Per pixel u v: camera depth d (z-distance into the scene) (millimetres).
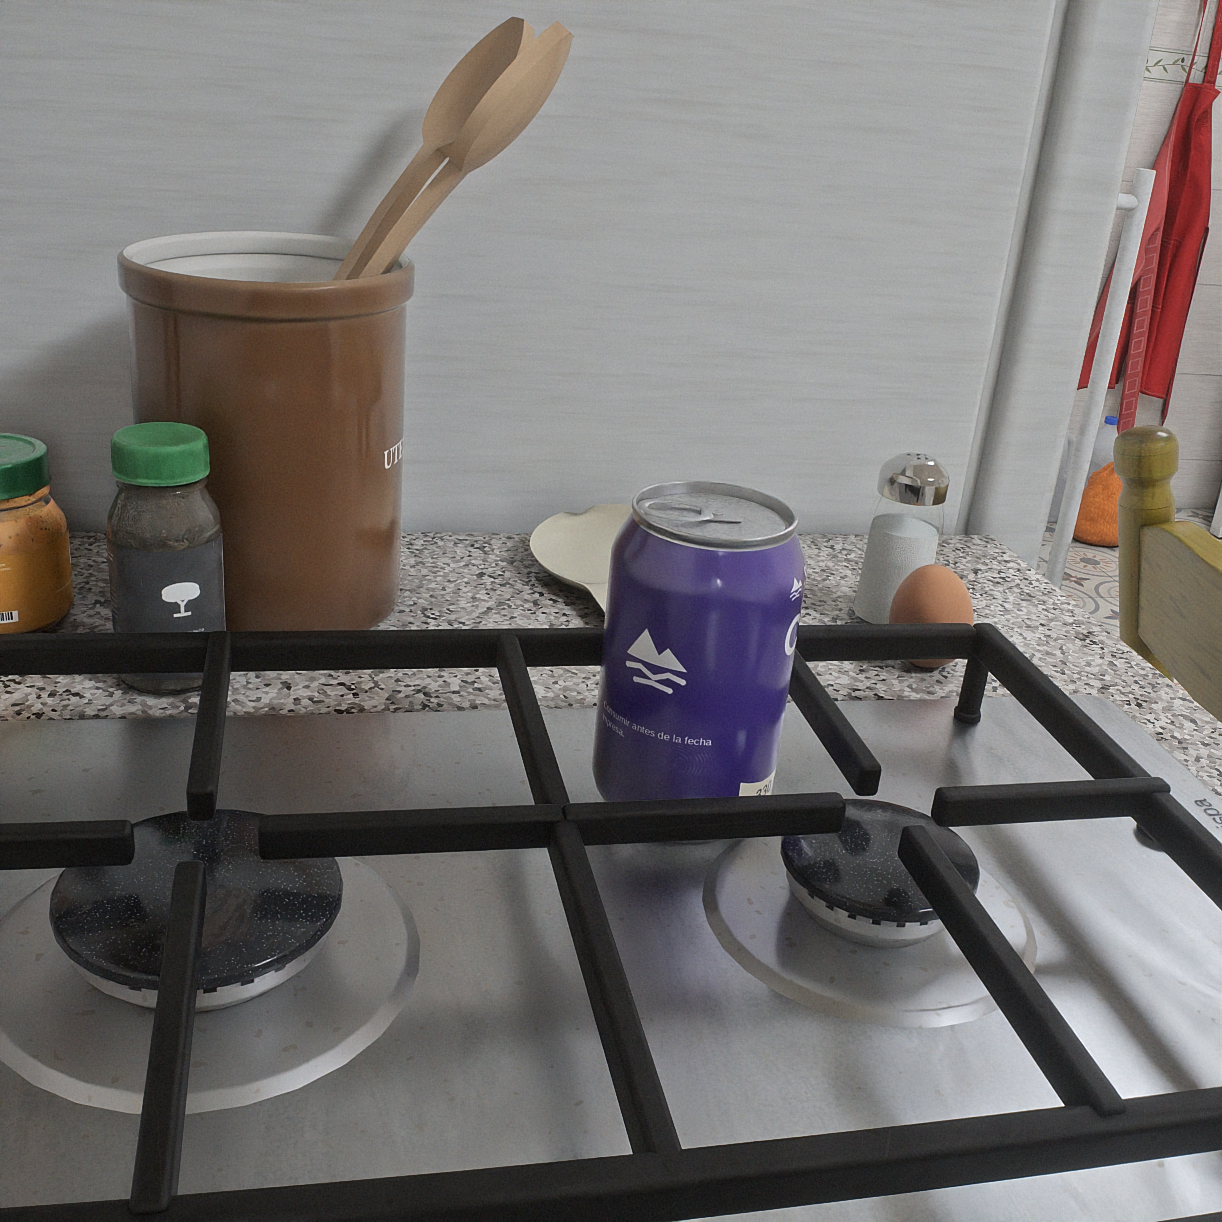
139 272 524
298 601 575
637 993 390
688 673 428
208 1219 253
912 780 516
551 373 714
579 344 710
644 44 653
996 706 580
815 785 506
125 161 626
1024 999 332
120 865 367
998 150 712
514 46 592
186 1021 300
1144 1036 389
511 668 478
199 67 616
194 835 397
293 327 526
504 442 724
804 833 411
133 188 632
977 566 750
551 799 401
